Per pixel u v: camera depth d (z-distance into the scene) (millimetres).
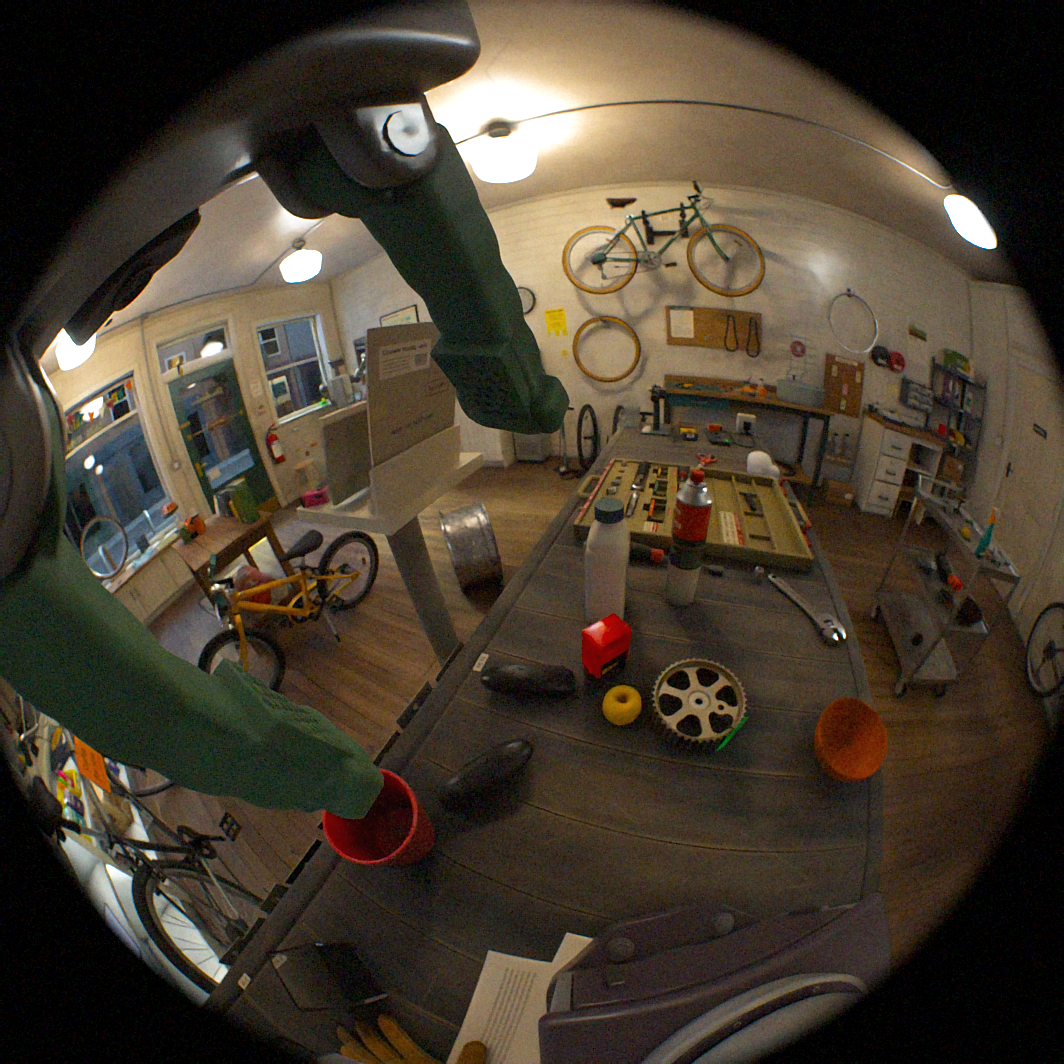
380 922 194
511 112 835
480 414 106
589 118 894
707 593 575
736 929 129
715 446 1222
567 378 3294
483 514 1832
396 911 209
